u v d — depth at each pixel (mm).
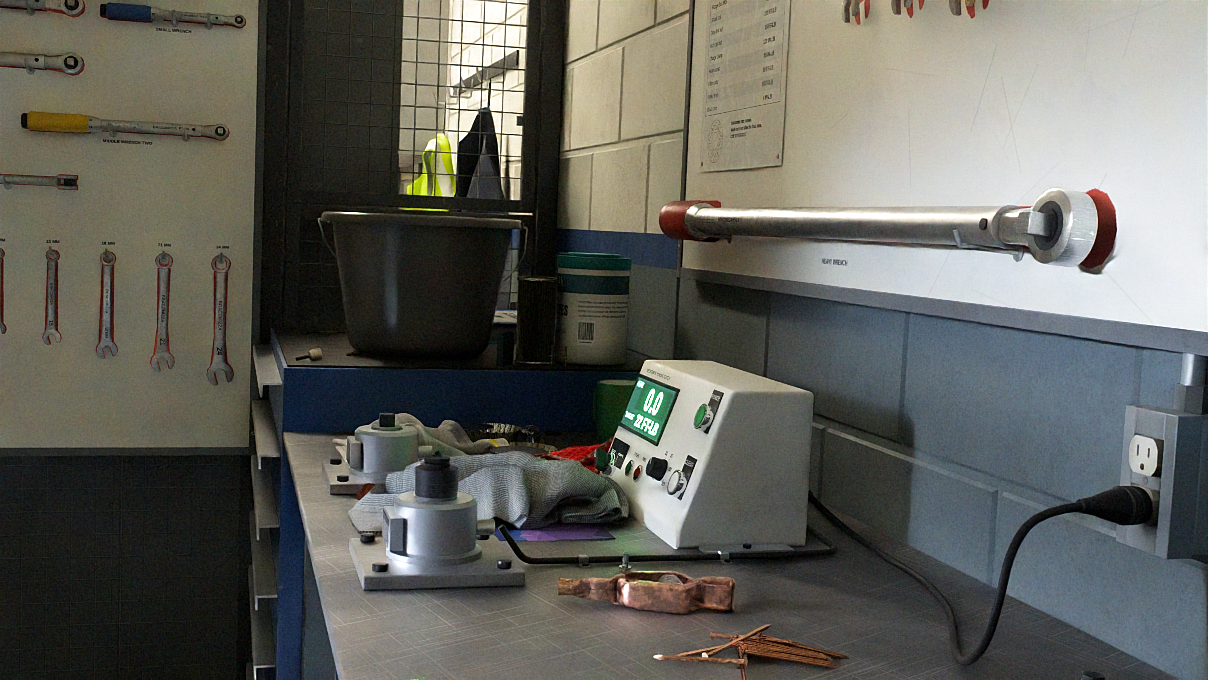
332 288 3187
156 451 2942
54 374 2876
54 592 3085
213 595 3054
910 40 1478
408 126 4727
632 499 1590
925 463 1483
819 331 1748
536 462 1567
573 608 1197
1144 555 1123
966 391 1398
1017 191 1271
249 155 2939
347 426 2157
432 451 1877
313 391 2138
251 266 2962
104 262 2871
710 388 1494
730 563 1379
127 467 3102
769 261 1851
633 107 2580
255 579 2291
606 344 2303
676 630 1144
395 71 3179
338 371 2145
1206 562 1057
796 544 1470
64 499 3072
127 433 2926
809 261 1724
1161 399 1106
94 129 2824
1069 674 1072
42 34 2809
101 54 2842
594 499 1540
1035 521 1020
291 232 3014
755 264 1900
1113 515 1030
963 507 1399
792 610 1221
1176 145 1058
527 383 2228
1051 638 1168
